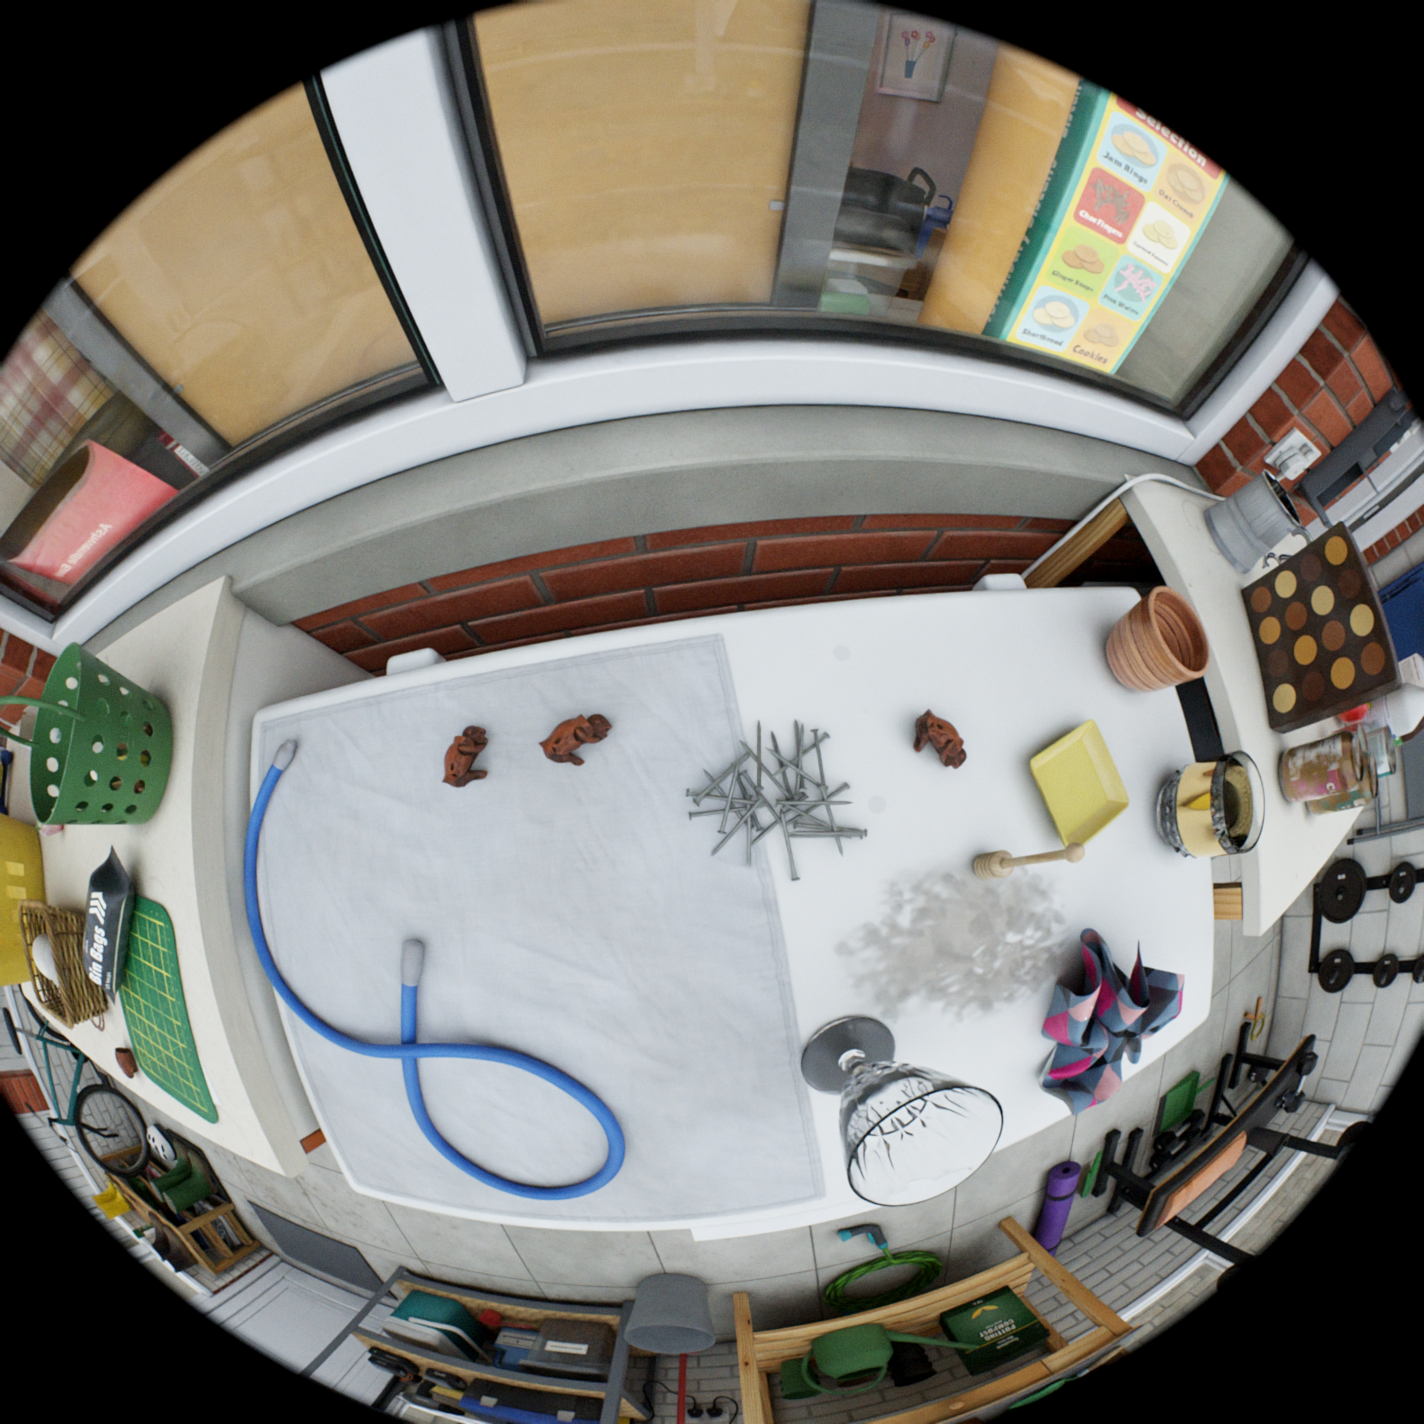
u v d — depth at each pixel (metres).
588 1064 0.283
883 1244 0.774
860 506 0.425
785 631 0.362
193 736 0.282
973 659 0.357
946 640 0.361
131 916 0.226
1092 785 0.325
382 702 0.350
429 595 0.487
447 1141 0.258
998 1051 0.278
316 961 0.295
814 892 0.315
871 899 0.313
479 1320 0.570
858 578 0.606
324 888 0.311
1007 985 0.291
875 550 0.540
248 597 0.351
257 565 0.337
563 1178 0.253
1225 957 0.980
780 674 0.354
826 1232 0.831
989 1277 0.531
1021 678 0.354
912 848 0.322
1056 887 0.310
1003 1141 0.251
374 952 0.300
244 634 0.361
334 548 0.340
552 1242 0.816
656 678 0.352
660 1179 0.255
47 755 0.172
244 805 0.339
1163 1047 0.259
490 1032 0.288
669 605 0.613
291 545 0.341
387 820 0.326
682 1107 0.274
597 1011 0.294
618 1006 0.295
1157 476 0.344
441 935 0.306
